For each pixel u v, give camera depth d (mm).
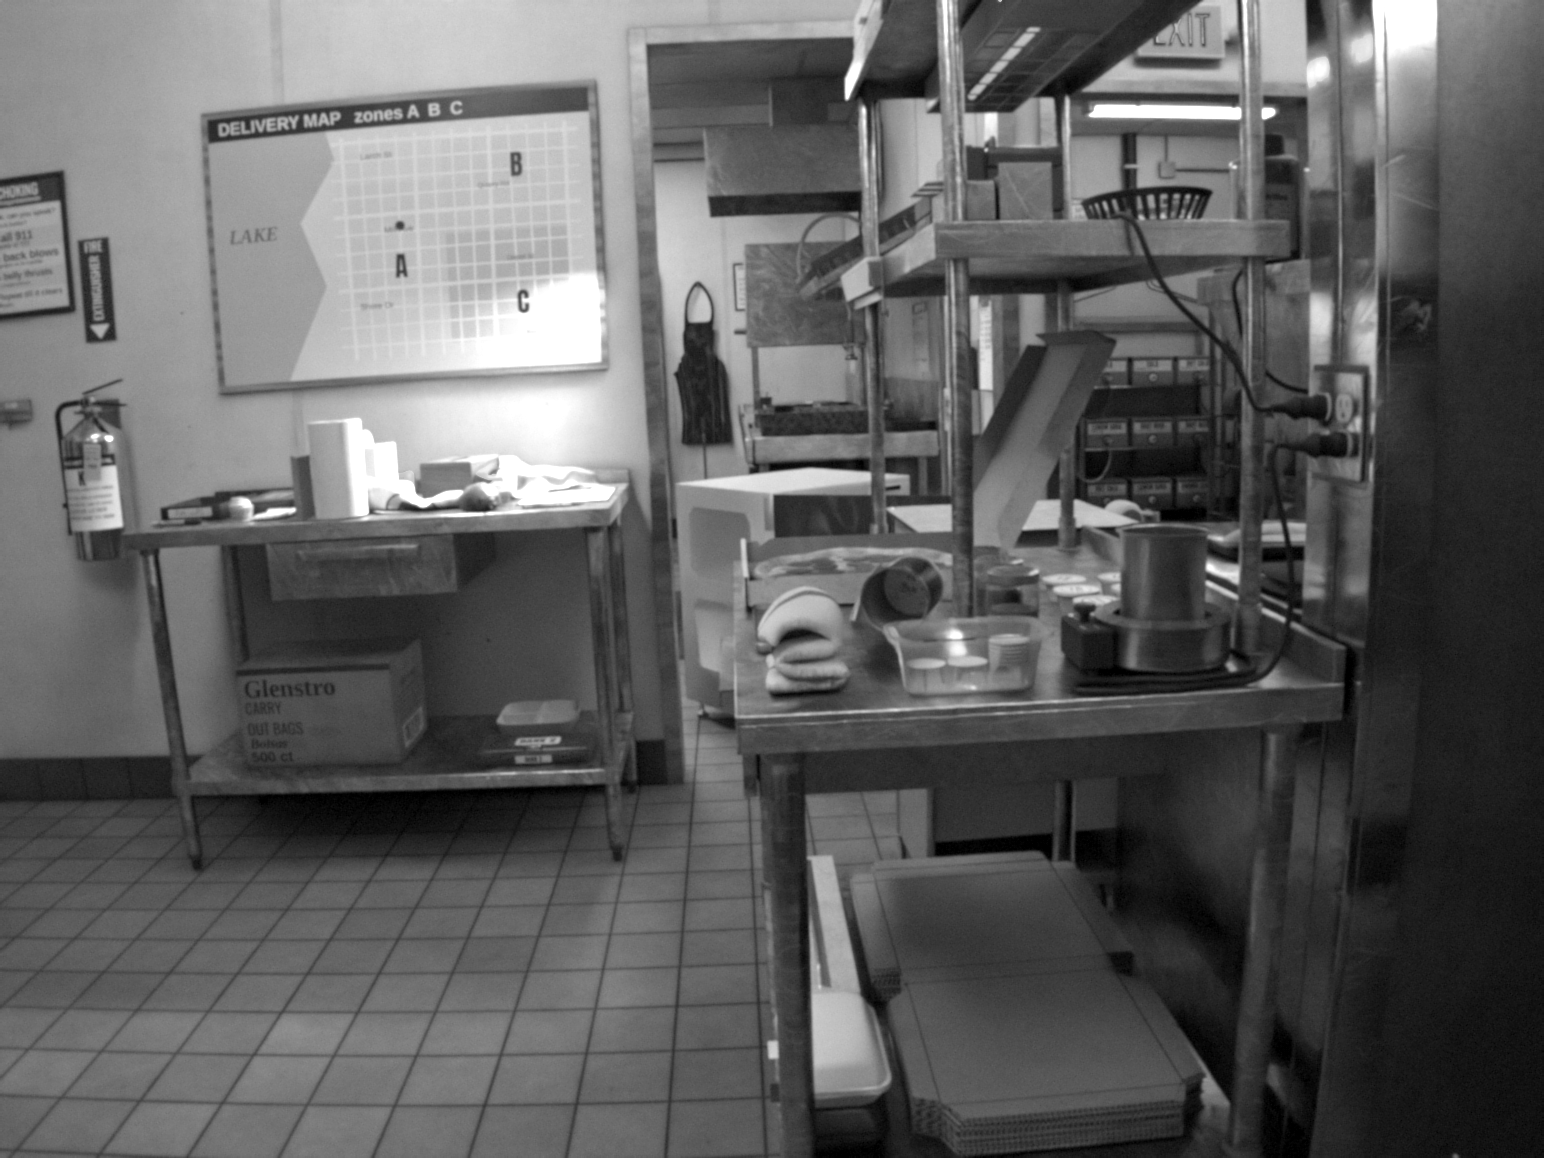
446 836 3143
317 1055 2092
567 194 3162
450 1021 2214
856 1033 1474
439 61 3094
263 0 3043
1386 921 1251
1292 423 1439
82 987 2323
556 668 3426
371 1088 1989
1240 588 1349
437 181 3145
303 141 3112
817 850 2976
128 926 2611
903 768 1488
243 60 3074
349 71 3091
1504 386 1153
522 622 3398
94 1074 2006
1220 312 1639
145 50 3057
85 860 2995
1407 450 1150
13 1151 1770
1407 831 1245
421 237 3173
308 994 2314
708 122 7241
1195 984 1782
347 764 2980
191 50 3062
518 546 3356
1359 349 1163
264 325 3205
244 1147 1812
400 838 3135
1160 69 3820
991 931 1884
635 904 2708
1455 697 1217
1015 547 2346
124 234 3154
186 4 3037
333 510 2750
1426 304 1122
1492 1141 1332
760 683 1331
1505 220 1120
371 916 2670
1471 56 1088
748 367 8211
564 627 3404
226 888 2824
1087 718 1220
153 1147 1802
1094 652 1300
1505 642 1207
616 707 3453
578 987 2338
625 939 2539
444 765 2963
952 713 1215
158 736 3438
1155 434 7907
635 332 3251
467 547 2899
